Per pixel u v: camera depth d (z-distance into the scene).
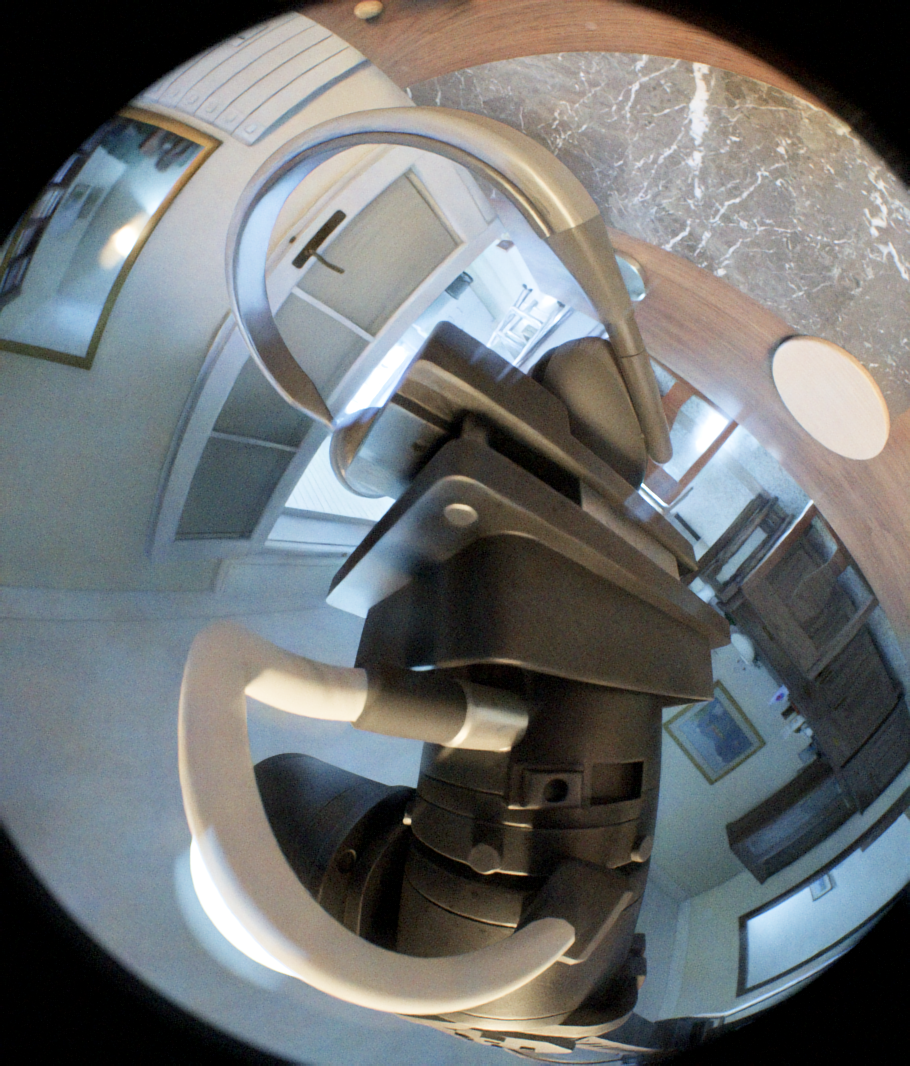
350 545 2.208
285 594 1.996
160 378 0.691
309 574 1.954
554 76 0.091
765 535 1.932
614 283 0.059
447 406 0.054
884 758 0.785
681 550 0.076
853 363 0.152
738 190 0.118
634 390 0.082
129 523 0.901
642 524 0.069
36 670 0.436
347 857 0.050
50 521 0.555
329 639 2.087
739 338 0.311
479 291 3.218
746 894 1.104
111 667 0.823
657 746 0.053
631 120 0.114
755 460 1.699
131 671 0.907
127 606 1.056
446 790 0.051
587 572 0.053
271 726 1.328
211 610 1.509
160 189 0.236
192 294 0.585
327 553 2.012
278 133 0.325
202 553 1.181
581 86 0.094
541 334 2.276
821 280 0.126
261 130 0.263
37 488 0.453
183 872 0.457
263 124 0.247
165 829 0.550
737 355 0.344
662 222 0.235
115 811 0.420
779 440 0.398
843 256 0.081
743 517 2.017
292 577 1.858
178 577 1.276
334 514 2.214
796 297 0.172
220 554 1.281
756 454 1.637
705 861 1.672
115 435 0.667
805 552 1.469
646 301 0.418
